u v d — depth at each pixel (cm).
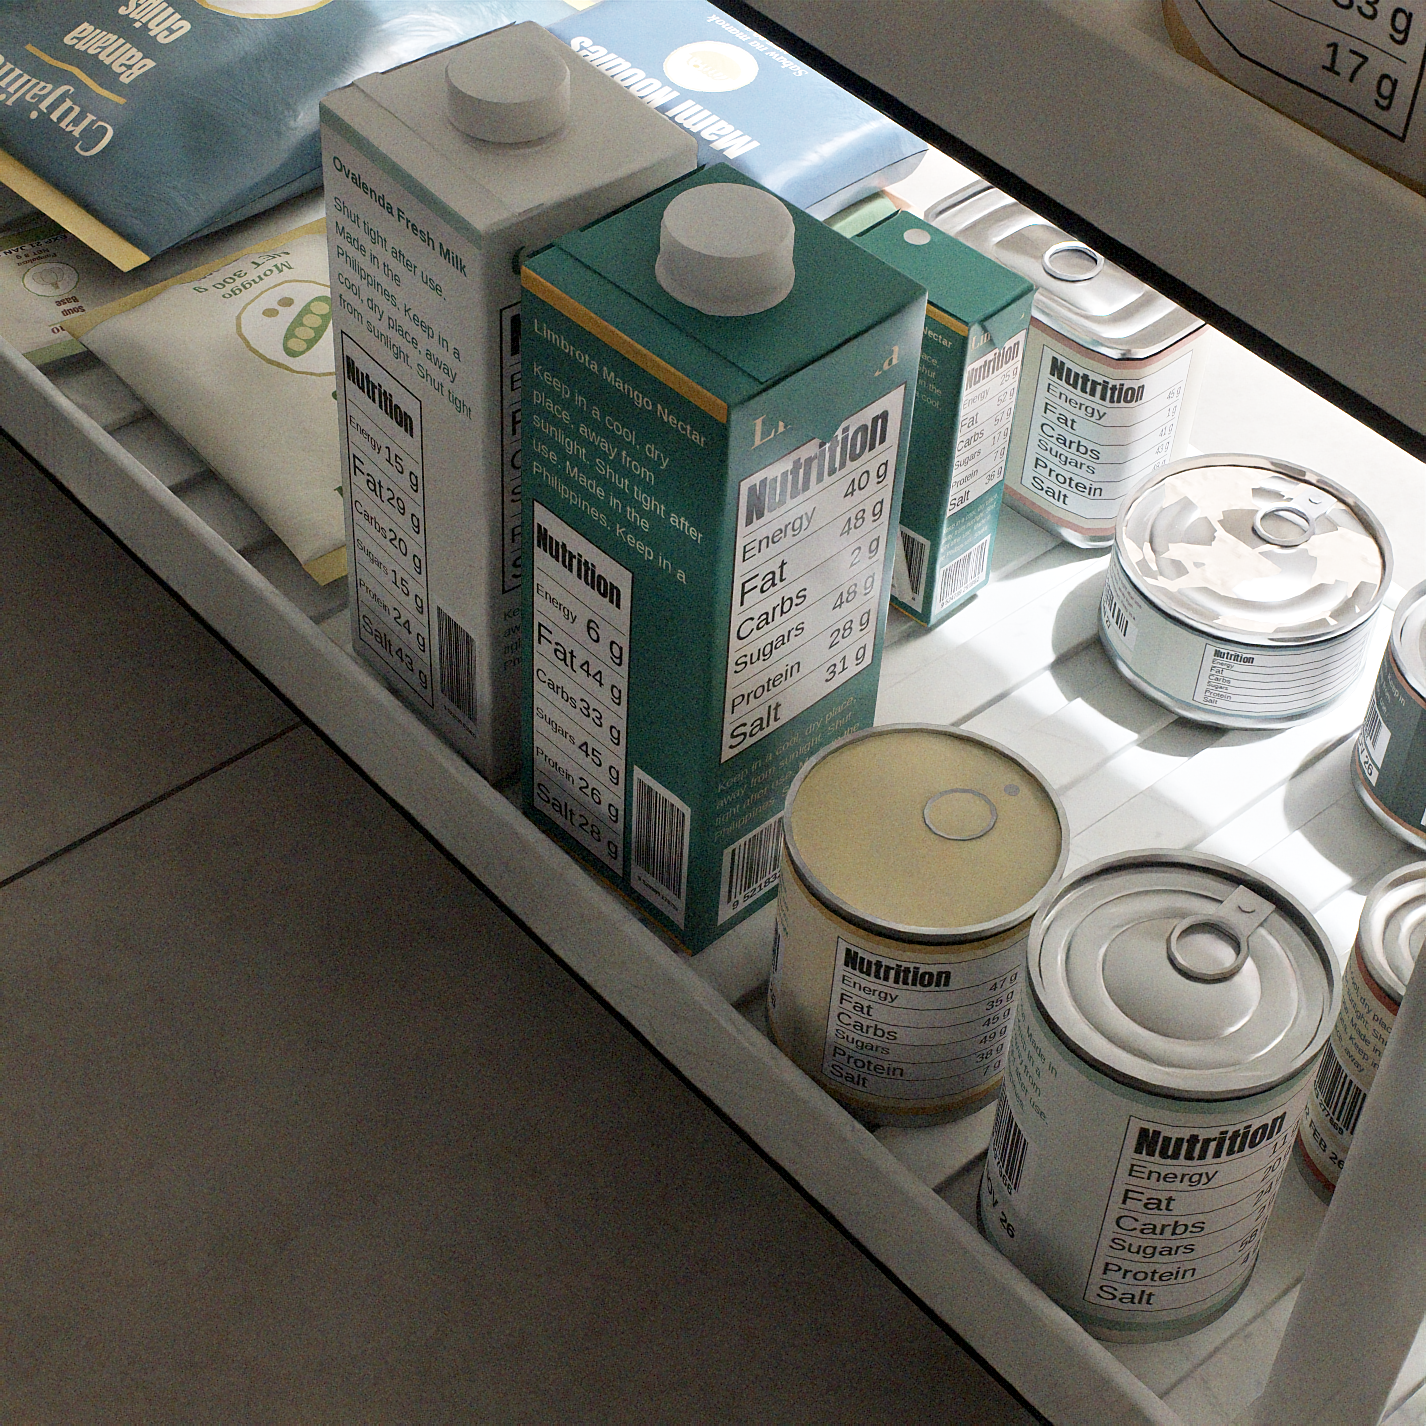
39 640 96.7
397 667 84.0
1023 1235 69.3
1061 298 88.0
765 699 72.7
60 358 95.5
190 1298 78.3
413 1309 78.4
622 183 70.4
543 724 77.9
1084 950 65.9
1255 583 85.1
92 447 88.6
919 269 81.5
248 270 94.6
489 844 79.1
